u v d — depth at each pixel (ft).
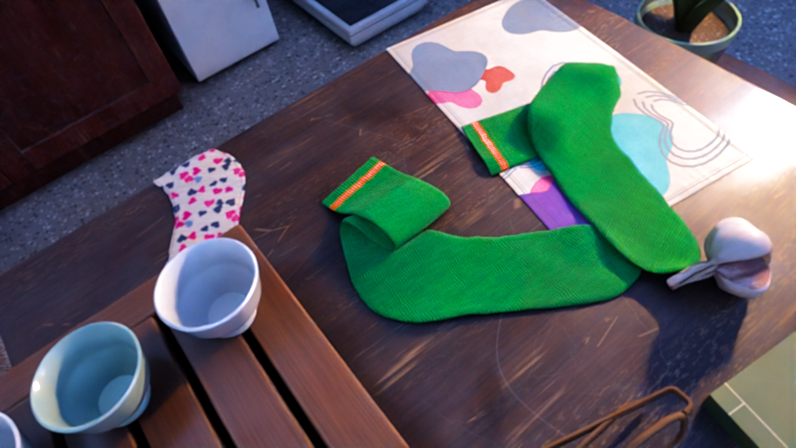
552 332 1.318
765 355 1.164
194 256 1.166
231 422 1.071
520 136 1.686
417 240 1.444
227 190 1.708
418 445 1.200
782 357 1.157
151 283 1.291
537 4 2.099
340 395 1.078
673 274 1.369
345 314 1.413
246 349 1.161
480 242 1.473
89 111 5.055
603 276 1.373
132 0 4.686
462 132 1.742
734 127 1.627
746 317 1.280
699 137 1.616
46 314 1.522
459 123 1.766
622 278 1.365
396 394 1.274
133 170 5.285
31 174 5.165
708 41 2.685
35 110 4.751
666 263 1.361
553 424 1.192
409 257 1.424
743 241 1.190
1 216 5.138
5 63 4.387
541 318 1.342
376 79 1.951
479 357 1.303
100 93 5.020
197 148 5.358
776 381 1.129
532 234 1.476
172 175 1.773
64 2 4.393
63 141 5.043
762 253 1.183
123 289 1.542
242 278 1.199
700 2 2.598
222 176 1.747
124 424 1.077
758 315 1.279
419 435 1.213
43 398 1.009
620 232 1.436
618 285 1.356
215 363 1.150
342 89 1.940
